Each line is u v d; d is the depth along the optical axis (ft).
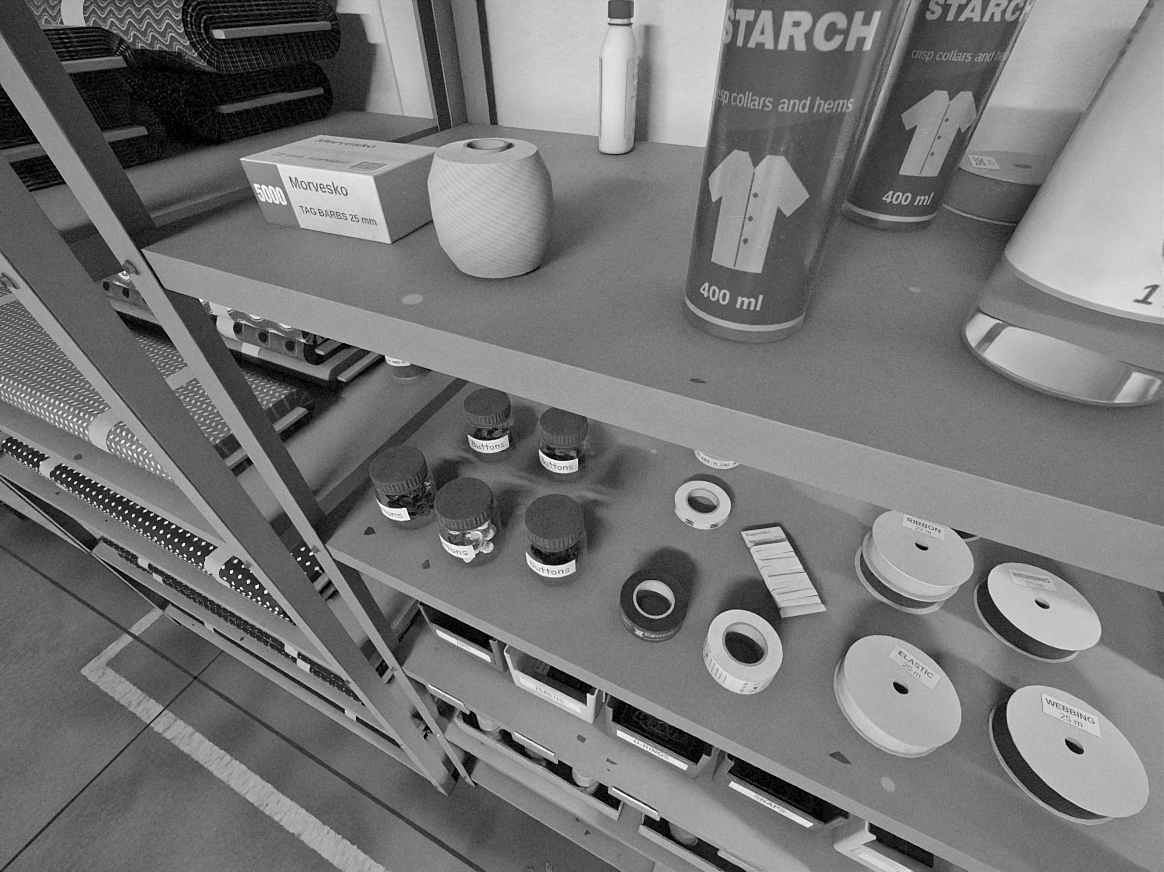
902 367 0.784
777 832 2.206
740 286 0.773
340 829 4.338
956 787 1.352
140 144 1.643
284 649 3.700
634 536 1.964
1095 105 0.610
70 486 3.323
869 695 1.434
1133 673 1.571
